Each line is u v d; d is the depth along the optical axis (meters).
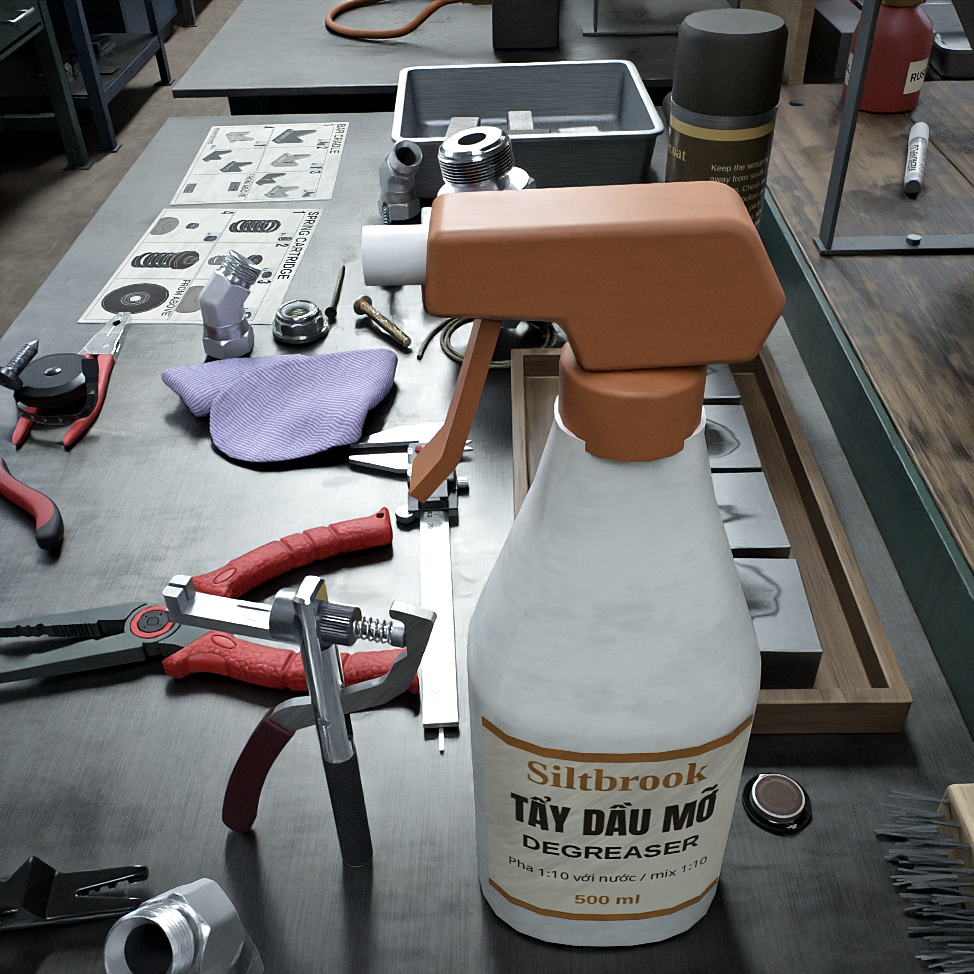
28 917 0.384
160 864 0.407
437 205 0.240
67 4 3.037
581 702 0.293
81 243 0.871
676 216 0.227
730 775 0.324
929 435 0.588
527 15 1.202
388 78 1.150
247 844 0.413
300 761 0.444
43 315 0.771
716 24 0.596
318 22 1.350
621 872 0.341
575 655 0.288
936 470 0.562
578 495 0.268
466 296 0.236
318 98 1.186
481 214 0.233
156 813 0.425
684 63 0.605
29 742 0.456
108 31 3.839
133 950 0.326
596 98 1.061
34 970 0.374
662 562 0.275
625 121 1.024
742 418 0.582
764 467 0.594
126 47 3.629
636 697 0.292
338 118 1.107
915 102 1.017
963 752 0.439
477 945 0.377
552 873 0.345
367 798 0.428
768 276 0.232
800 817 0.414
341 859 0.406
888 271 0.750
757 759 0.439
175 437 0.640
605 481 0.264
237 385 0.650
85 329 0.752
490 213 0.233
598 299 0.236
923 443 0.582
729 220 0.225
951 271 0.747
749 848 0.406
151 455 0.625
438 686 0.468
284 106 1.192
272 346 0.726
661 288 0.234
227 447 0.622
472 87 1.053
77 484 0.604
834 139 0.964
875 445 0.556
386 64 1.192
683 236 0.226
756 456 0.553
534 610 0.288
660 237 0.226
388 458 0.608
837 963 0.369
